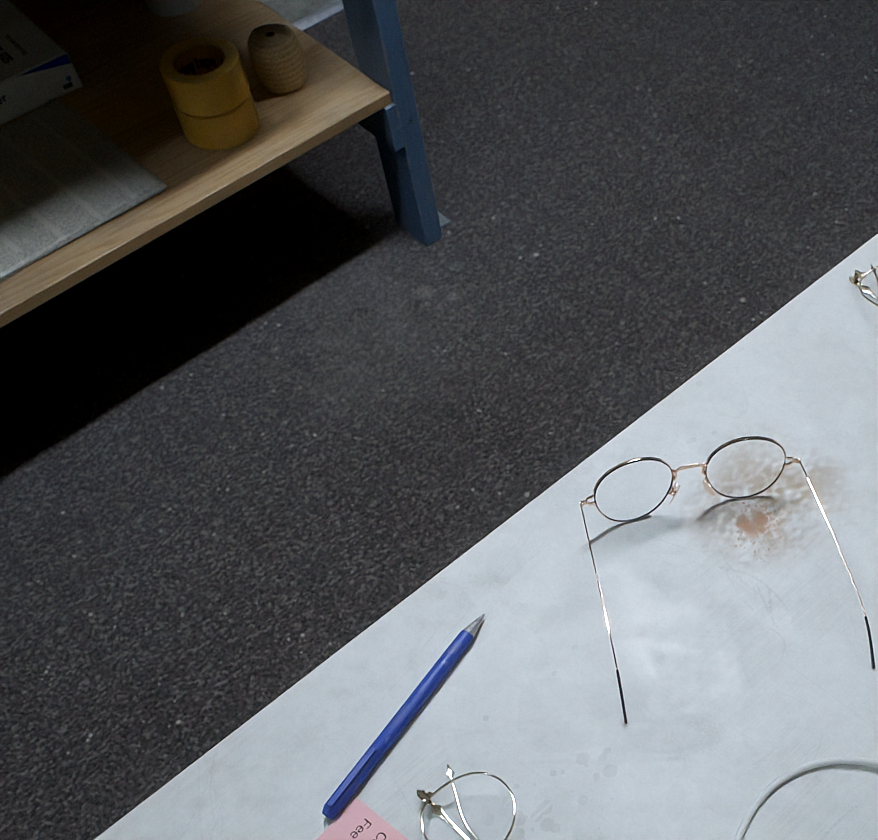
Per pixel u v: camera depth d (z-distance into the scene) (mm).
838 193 1851
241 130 1478
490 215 1831
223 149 1488
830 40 2057
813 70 2014
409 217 1769
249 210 1841
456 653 556
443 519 1530
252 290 1750
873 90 1984
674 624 572
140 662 1423
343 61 1581
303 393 1644
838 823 518
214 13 1640
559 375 1658
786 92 1983
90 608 1464
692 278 1756
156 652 1430
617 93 1985
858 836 515
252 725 545
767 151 1905
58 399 1642
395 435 1604
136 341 1698
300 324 1713
